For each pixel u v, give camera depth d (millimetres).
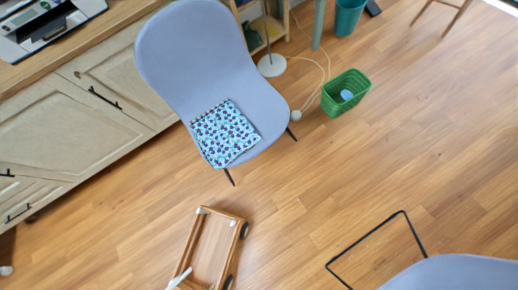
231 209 1193
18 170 967
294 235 1084
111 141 1144
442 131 1143
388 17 1500
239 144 804
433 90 1238
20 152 904
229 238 1070
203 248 1075
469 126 1127
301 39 1571
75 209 1379
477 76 1222
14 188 1034
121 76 886
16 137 845
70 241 1300
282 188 1185
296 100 1382
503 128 1093
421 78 1280
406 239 991
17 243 1363
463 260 511
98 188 1407
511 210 960
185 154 1383
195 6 676
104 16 752
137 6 738
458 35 1344
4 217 1149
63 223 1356
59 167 1087
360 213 1067
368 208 1069
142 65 696
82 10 719
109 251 1231
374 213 1056
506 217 954
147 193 1327
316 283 991
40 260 1289
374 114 1249
